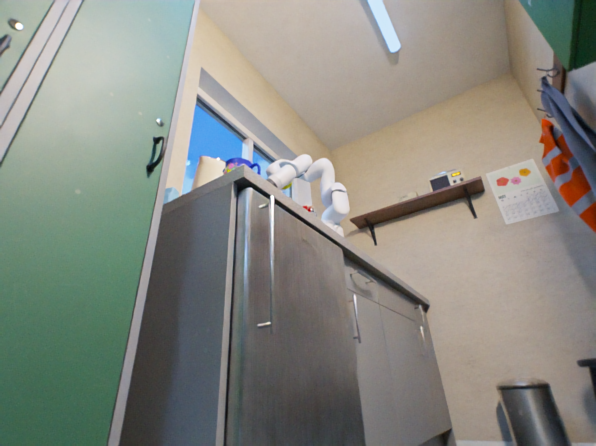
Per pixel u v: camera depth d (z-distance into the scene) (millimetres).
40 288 533
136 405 735
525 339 1911
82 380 543
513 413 1629
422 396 1636
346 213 1644
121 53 832
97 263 621
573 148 1443
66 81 682
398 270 2497
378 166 2976
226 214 820
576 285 1876
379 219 2682
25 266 525
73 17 746
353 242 2814
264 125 2333
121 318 628
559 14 1043
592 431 1626
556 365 1793
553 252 1997
